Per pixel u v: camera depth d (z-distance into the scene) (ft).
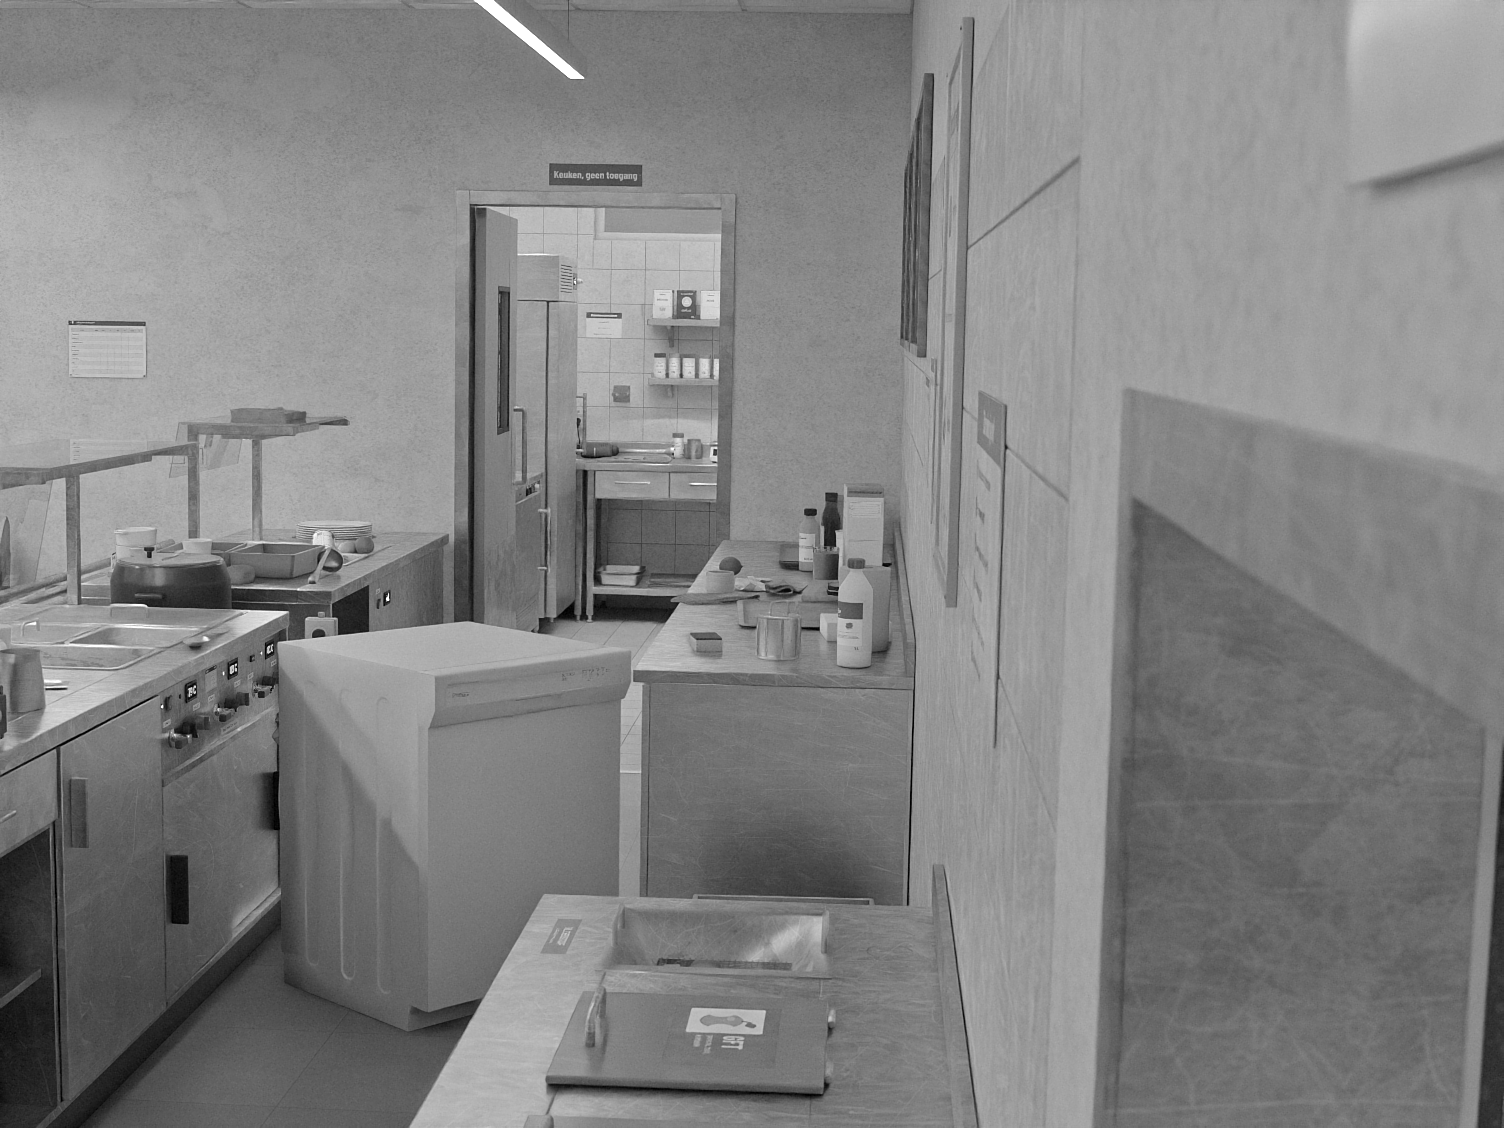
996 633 6.164
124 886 14.775
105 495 26.398
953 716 9.231
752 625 18.366
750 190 25.543
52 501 26.444
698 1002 8.116
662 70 25.439
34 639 16.917
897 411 25.745
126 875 14.811
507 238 27.876
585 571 41.947
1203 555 3.020
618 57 25.449
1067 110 4.373
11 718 13.649
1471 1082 3.088
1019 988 5.064
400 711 16.544
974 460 7.893
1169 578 3.026
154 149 25.878
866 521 21.556
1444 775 3.036
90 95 25.846
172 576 19.188
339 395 26.095
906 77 25.291
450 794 16.539
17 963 13.645
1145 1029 3.102
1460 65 1.351
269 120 25.762
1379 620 1.531
